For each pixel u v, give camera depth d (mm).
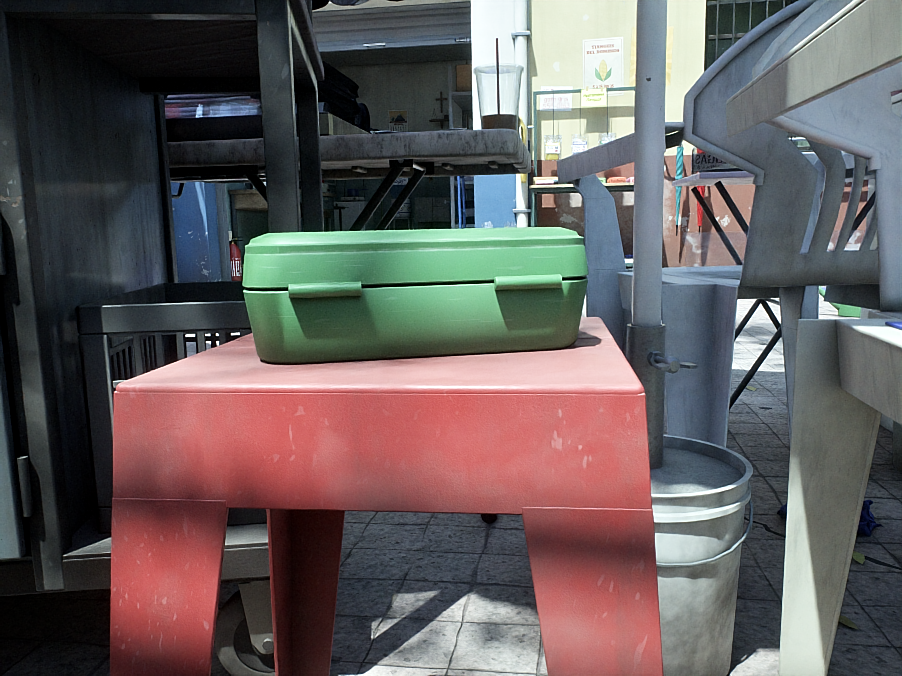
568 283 452
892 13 390
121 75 1051
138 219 1104
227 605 842
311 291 417
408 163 1378
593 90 5648
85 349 795
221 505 391
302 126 1128
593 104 5663
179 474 392
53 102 817
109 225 979
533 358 438
